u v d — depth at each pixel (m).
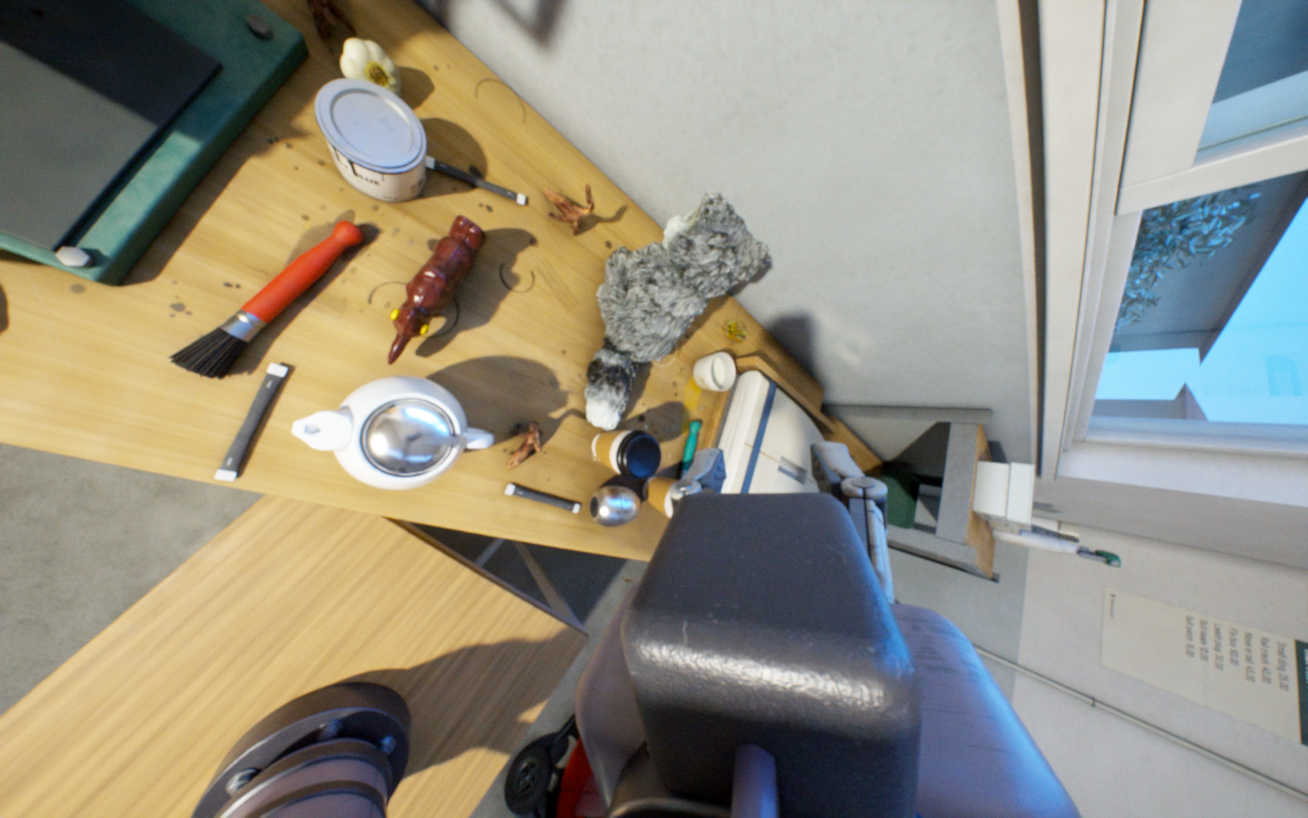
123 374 0.222
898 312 0.519
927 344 0.566
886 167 0.326
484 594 0.495
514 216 0.391
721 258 0.354
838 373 0.787
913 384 0.708
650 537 0.535
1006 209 0.319
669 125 0.366
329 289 0.292
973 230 0.352
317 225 0.285
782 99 0.303
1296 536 0.697
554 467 0.433
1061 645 1.147
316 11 0.259
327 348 0.293
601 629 1.515
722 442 0.574
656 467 0.398
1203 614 0.950
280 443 0.276
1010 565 1.334
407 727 0.407
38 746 0.258
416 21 0.320
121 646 0.287
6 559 0.605
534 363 0.413
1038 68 0.222
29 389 0.198
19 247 0.183
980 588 1.377
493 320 0.382
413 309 0.274
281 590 0.358
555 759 1.388
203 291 0.245
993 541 1.047
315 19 0.263
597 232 0.460
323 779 0.303
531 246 0.405
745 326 0.670
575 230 0.426
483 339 0.376
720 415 0.603
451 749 0.468
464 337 0.364
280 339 0.274
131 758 0.290
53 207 0.187
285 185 0.270
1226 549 0.924
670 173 0.428
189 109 0.222
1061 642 1.150
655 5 0.268
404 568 0.431
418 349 0.338
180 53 0.214
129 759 0.289
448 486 0.359
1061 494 0.996
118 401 0.221
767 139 0.344
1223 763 0.827
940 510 0.685
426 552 0.447
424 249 0.337
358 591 0.401
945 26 0.221
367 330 0.311
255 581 0.344
